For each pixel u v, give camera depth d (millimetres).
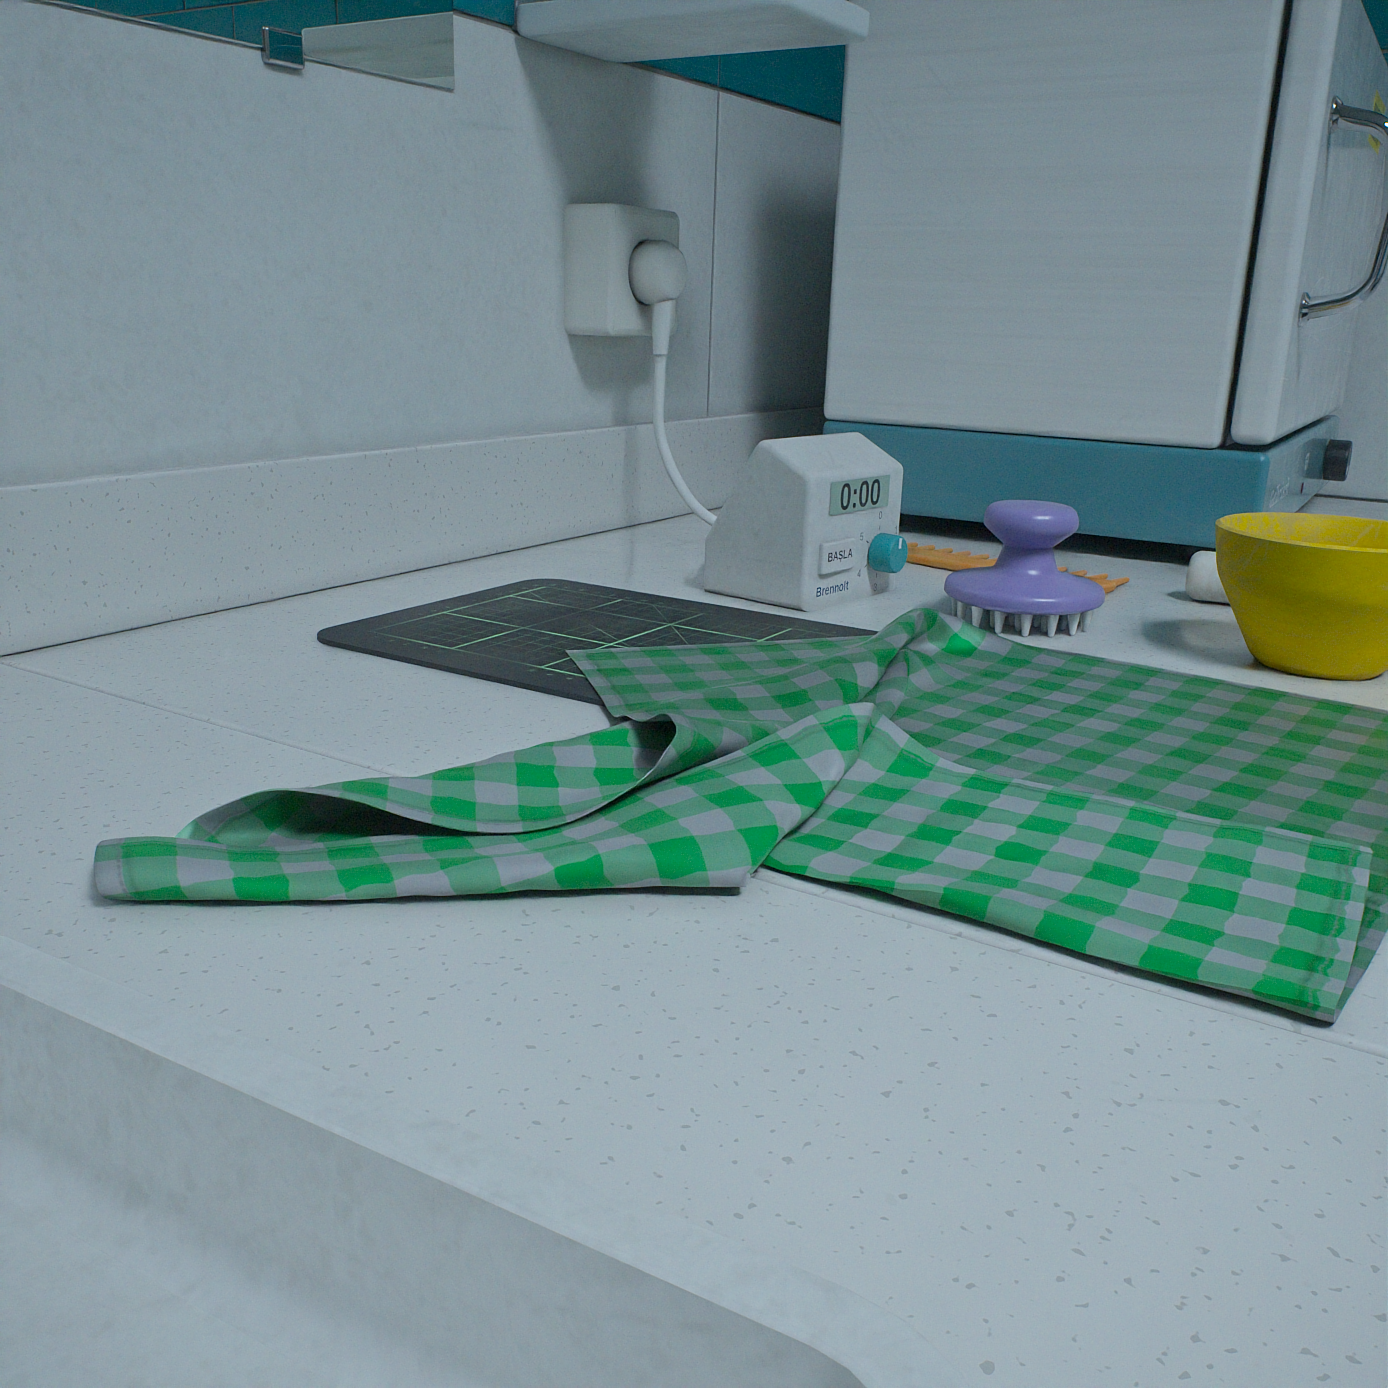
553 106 800
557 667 557
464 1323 181
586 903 345
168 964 307
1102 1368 198
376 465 714
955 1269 217
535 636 607
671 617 653
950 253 870
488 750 460
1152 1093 269
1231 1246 225
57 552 567
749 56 970
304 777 429
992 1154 248
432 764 444
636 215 829
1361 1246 226
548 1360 175
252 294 641
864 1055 279
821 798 389
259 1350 191
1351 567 550
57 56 540
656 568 786
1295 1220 232
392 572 739
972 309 871
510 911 339
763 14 682
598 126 839
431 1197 183
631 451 914
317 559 691
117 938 319
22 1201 220
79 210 560
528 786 412
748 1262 167
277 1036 279
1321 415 1032
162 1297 200
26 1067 227
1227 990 305
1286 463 879
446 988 301
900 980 311
